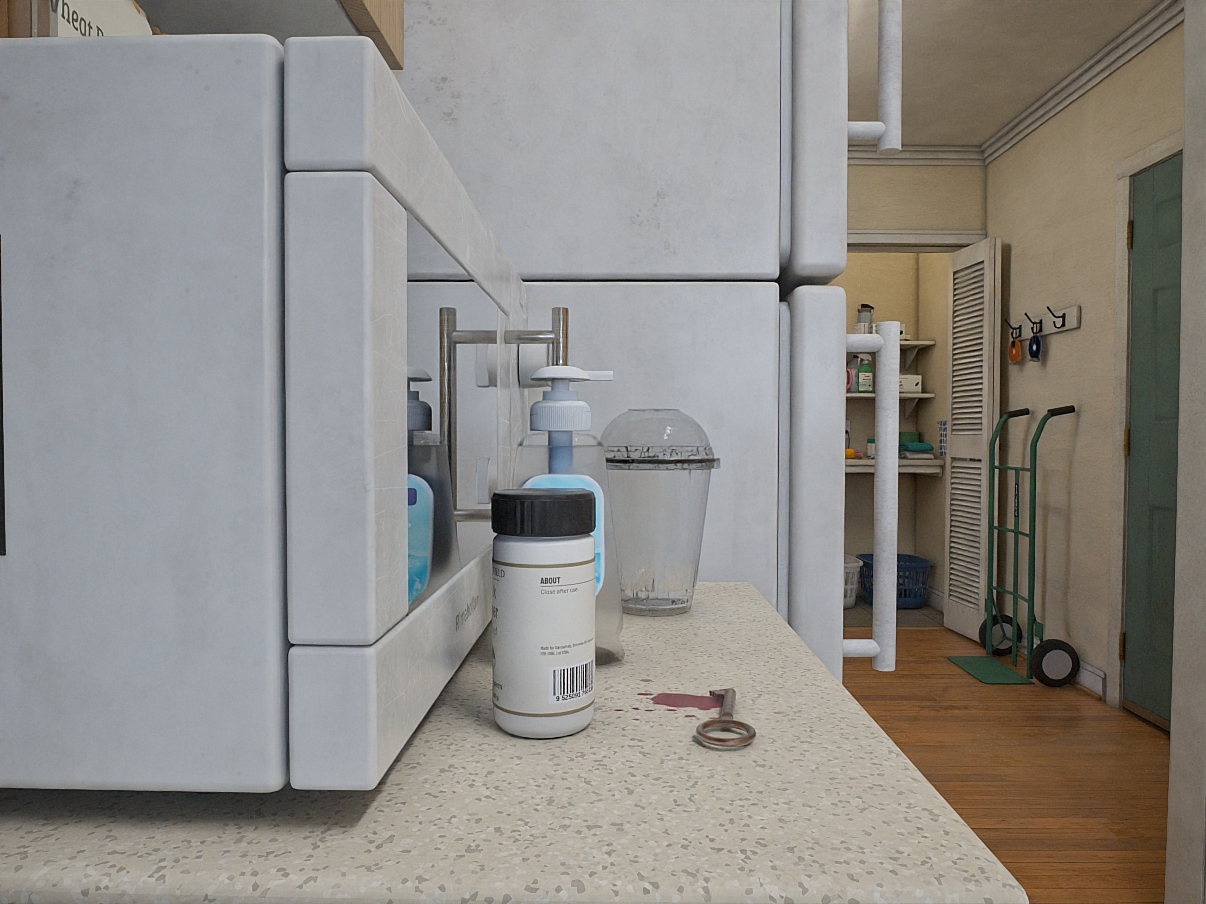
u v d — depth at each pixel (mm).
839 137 724
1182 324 1610
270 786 258
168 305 253
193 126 251
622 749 331
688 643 499
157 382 254
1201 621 1554
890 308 5117
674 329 731
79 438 255
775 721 363
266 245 253
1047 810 2195
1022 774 2432
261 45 250
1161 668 2789
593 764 315
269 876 235
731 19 722
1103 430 3137
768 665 452
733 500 734
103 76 251
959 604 4125
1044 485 3578
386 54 675
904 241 4153
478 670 441
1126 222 2969
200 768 257
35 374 254
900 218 4162
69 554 256
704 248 728
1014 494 3515
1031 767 2483
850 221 4166
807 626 737
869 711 2996
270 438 255
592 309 731
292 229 252
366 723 256
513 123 727
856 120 3777
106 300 253
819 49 722
